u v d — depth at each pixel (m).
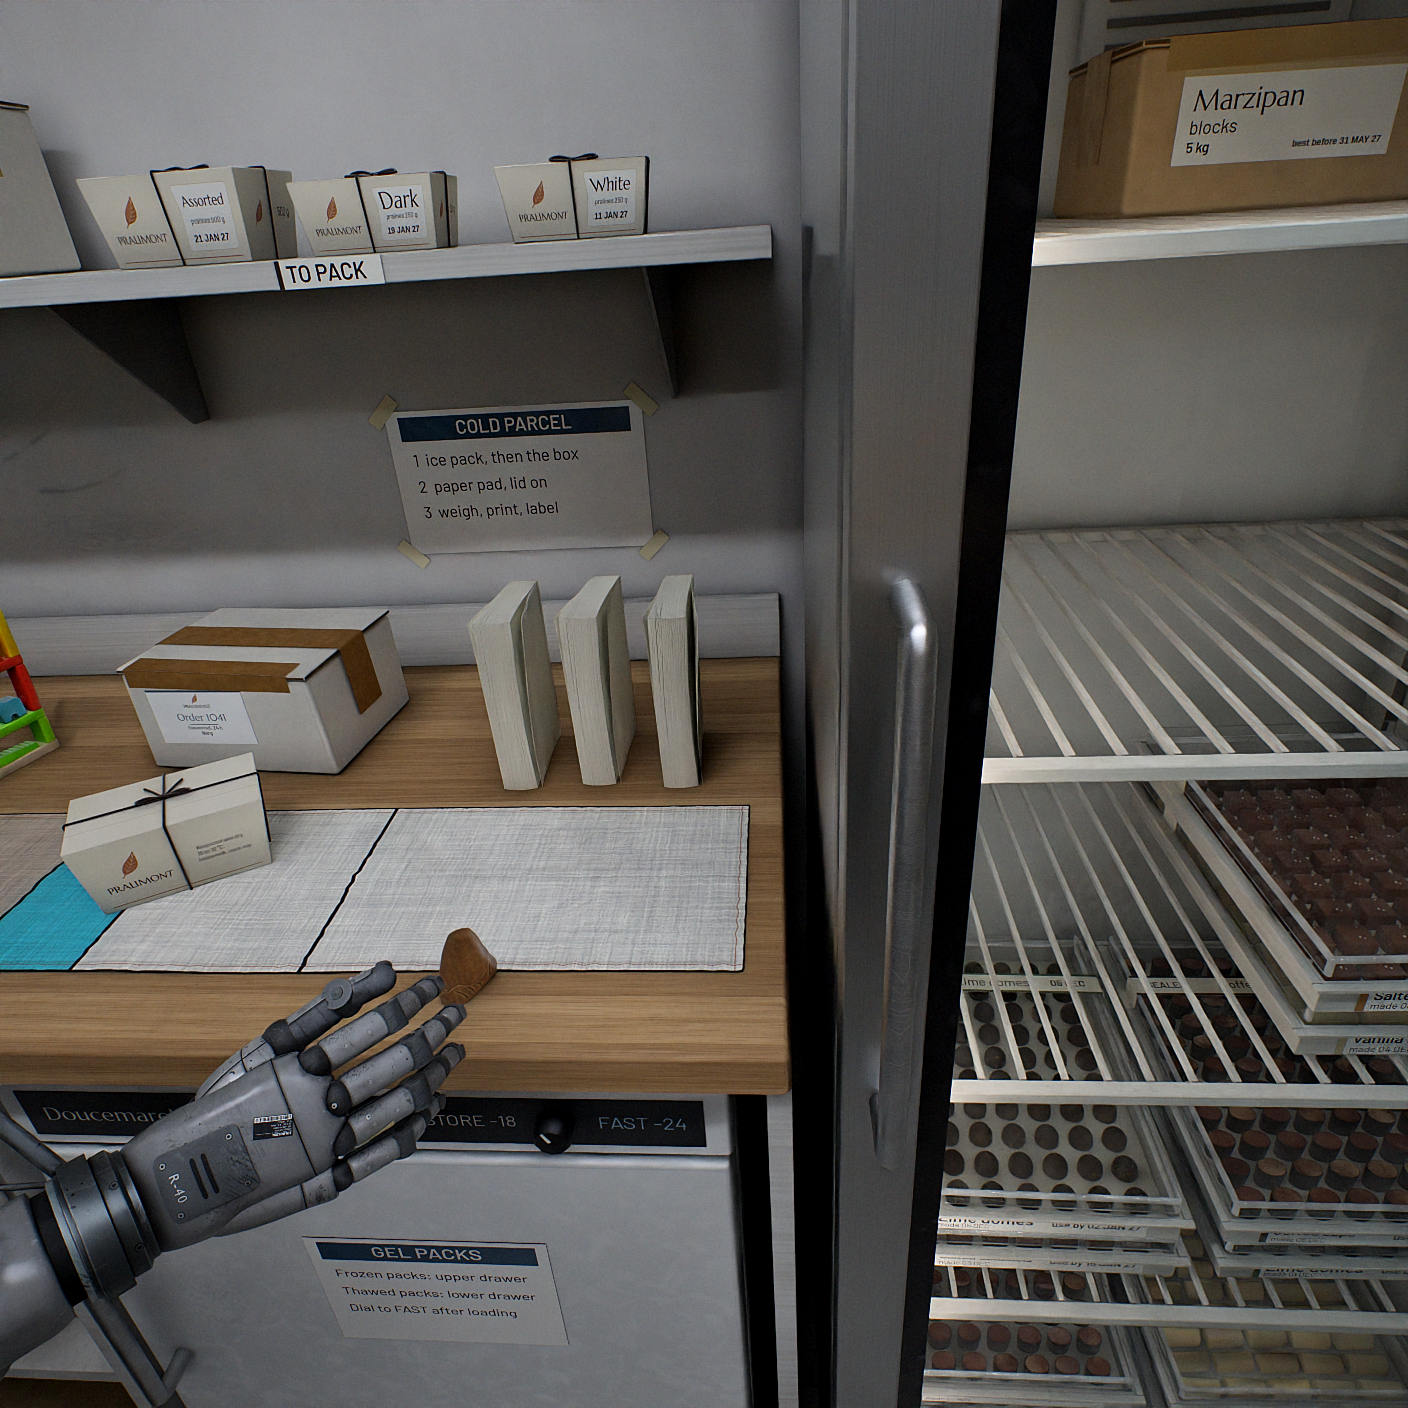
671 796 0.881
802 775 1.248
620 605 0.921
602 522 1.098
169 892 0.787
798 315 0.978
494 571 1.138
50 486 1.125
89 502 1.131
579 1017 0.641
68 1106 0.718
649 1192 0.715
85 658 1.213
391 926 0.737
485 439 1.061
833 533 0.516
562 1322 0.808
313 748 0.939
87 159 0.953
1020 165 0.367
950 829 0.519
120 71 0.914
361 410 1.056
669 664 0.831
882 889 0.530
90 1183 0.416
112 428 1.085
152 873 0.770
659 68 0.883
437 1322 0.821
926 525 0.428
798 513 1.079
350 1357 0.861
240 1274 0.807
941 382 0.398
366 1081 0.473
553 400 1.036
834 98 0.433
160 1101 0.707
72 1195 0.411
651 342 1.000
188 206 0.789
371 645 1.010
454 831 0.850
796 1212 1.442
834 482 0.497
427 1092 0.496
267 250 0.827
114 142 0.944
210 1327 0.853
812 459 0.781
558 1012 0.647
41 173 0.912
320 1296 0.815
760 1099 1.366
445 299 0.994
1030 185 0.370
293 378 1.044
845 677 0.476
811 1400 1.212
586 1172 0.709
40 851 0.862
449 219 0.829
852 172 0.371
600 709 0.868
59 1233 0.405
